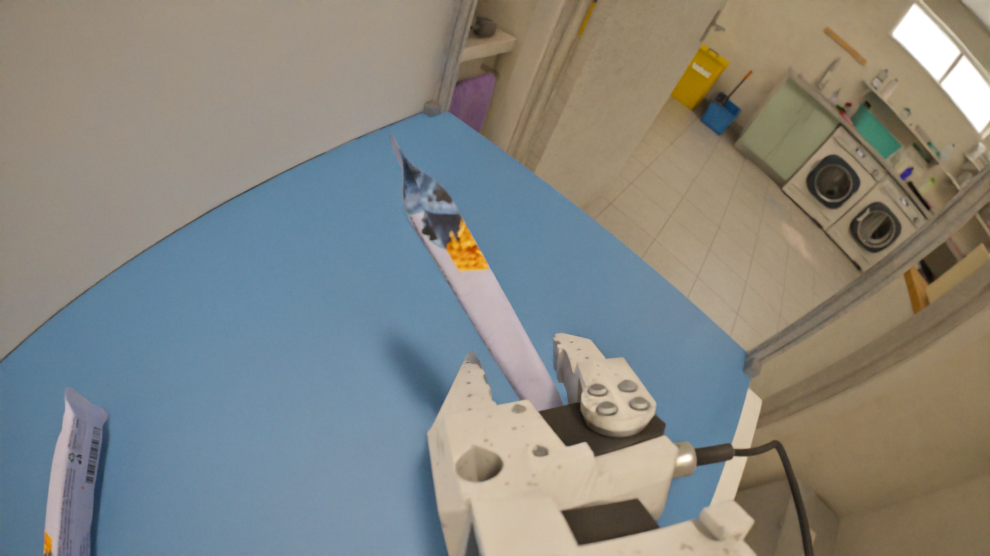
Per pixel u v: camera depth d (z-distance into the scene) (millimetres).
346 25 330
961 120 1767
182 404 242
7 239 153
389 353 326
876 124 2144
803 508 80
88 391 211
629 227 1892
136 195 257
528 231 459
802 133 2604
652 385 384
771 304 1934
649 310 444
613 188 2049
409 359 328
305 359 299
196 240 323
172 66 216
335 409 285
